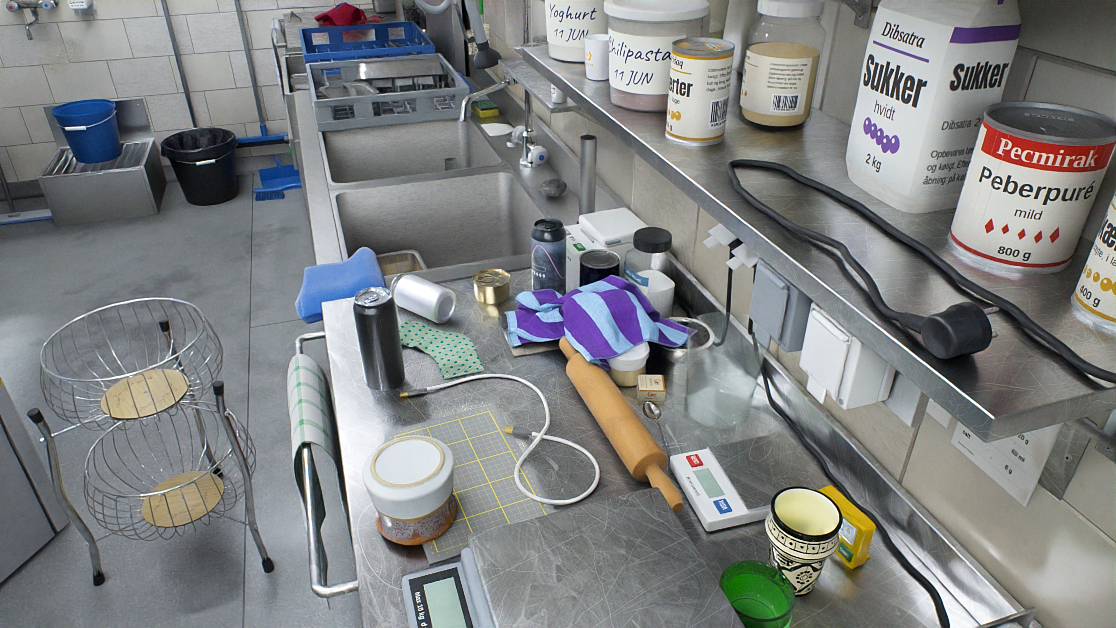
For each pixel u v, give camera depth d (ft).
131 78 13.361
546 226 4.631
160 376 6.349
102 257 11.827
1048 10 2.297
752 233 2.373
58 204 12.608
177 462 7.913
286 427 8.380
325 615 6.342
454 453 3.689
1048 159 1.952
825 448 3.661
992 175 2.064
